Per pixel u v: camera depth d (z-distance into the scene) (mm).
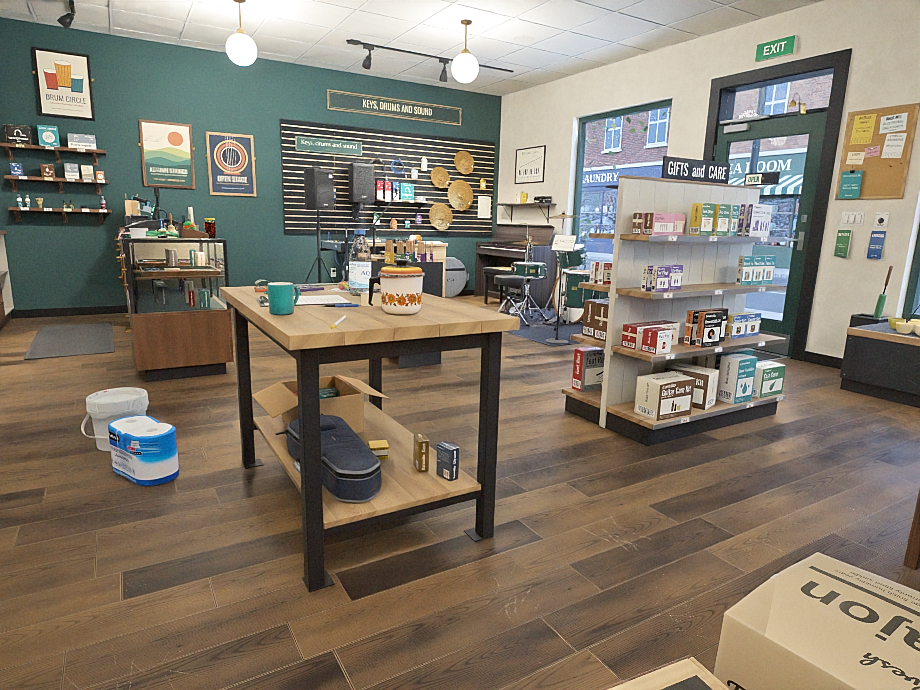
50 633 1526
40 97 5681
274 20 5358
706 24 5170
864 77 4351
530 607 1681
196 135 6455
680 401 2975
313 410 1615
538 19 5156
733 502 2355
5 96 5562
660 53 5914
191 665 1431
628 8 4841
